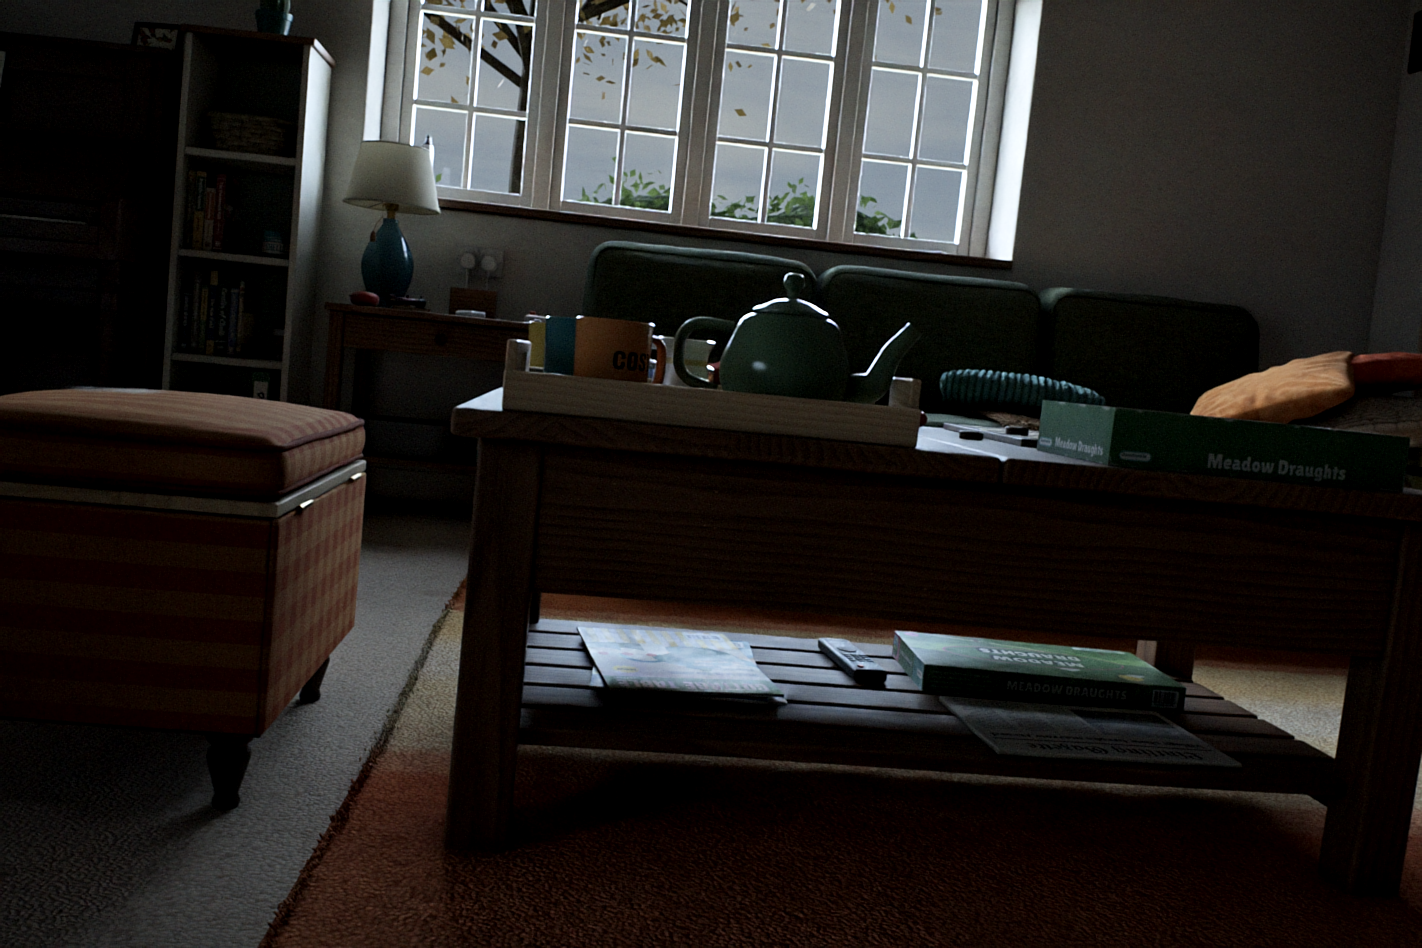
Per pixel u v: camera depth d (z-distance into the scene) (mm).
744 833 1317
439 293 3664
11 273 3250
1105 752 1330
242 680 1222
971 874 1271
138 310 3281
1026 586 1243
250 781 1350
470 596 1184
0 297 3258
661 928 1082
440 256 3655
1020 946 1115
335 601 1546
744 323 1251
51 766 1331
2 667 1198
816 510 1215
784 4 3964
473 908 1085
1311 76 3861
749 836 1310
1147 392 3588
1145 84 3812
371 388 3671
